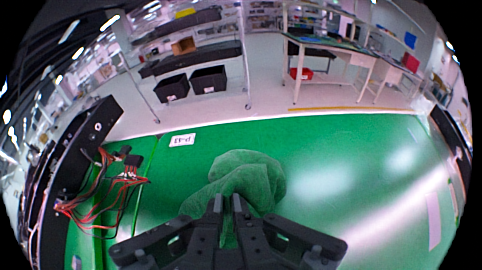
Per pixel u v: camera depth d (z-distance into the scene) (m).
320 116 0.321
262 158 0.236
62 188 0.165
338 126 0.292
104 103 0.331
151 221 0.215
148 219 0.217
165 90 1.413
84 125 0.260
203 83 1.392
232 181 0.129
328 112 0.335
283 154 0.270
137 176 0.278
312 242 0.053
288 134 0.300
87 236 0.146
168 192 0.252
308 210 0.195
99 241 0.160
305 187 0.221
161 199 0.243
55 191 0.138
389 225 0.123
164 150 0.324
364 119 0.293
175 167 0.288
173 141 0.337
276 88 1.846
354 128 0.280
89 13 1.475
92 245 0.135
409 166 0.169
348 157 0.237
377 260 0.094
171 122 1.700
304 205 0.202
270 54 2.922
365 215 0.158
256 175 0.161
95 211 0.196
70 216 0.153
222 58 1.101
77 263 0.084
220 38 5.645
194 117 1.678
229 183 0.128
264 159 0.233
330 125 0.298
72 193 0.198
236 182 0.131
